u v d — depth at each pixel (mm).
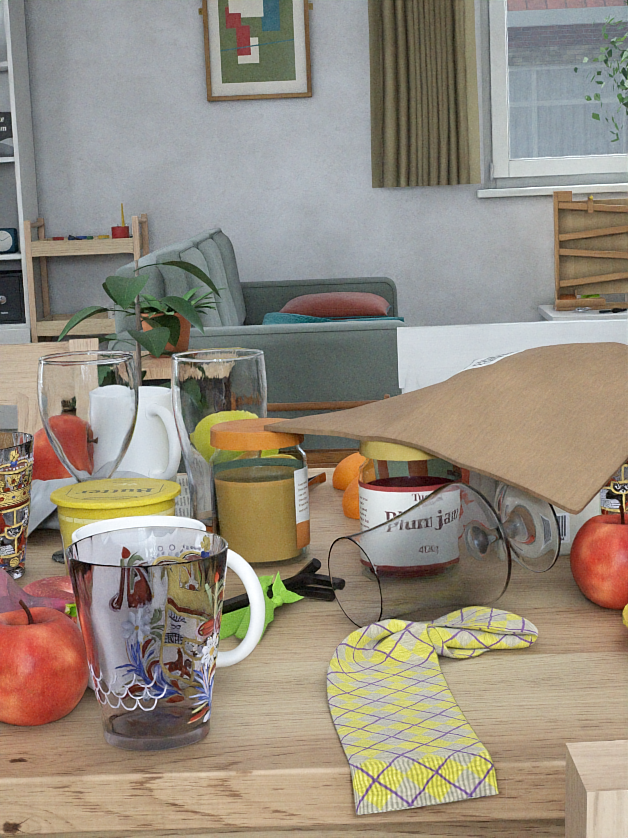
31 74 6651
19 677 929
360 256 6730
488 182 6793
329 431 1244
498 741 894
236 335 4731
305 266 6742
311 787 866
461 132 6511
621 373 1265
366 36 6593
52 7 6608
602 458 1181
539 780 862
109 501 1207
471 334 1986
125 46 6624
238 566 987
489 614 1078
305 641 1095
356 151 6664
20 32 6495
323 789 866
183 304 3858
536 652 1050
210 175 6695
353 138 6657
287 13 6577
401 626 1044
